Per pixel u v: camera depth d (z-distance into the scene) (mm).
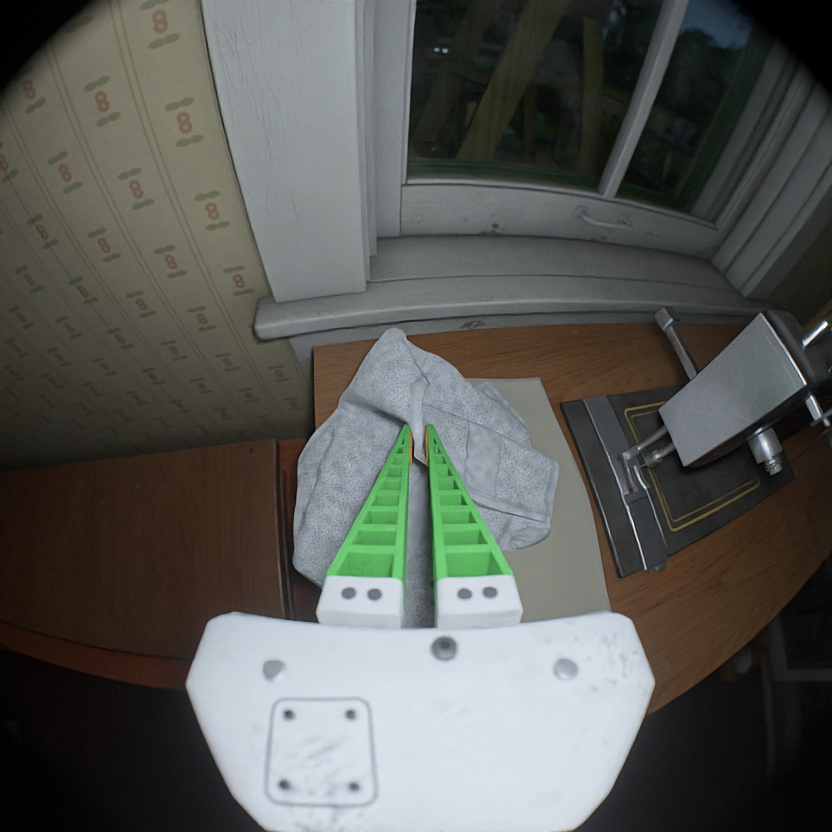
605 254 449
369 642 66
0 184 119
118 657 361
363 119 212
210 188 230
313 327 352
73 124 124
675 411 199
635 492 278
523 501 245
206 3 90
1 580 272
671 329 211
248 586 358
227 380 470
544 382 343
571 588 242
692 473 289
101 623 295
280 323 337
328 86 170
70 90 99
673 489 280
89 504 376
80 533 351
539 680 55
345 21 129
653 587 240
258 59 139
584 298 386
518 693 53
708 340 411
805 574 228
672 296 417
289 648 63
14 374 307
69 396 393
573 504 279
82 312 284
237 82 149
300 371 491
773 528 263
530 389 337
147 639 300
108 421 480
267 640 64
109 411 457
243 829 440
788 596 218
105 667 344
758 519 270
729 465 296
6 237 161
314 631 68
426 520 242
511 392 333
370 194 320
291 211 257
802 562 237
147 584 337
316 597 469
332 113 190
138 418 497
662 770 549
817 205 245
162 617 320
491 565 98
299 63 150
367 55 190
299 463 291
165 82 136
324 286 341
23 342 273
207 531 386
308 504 247
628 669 54
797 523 264
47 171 142
